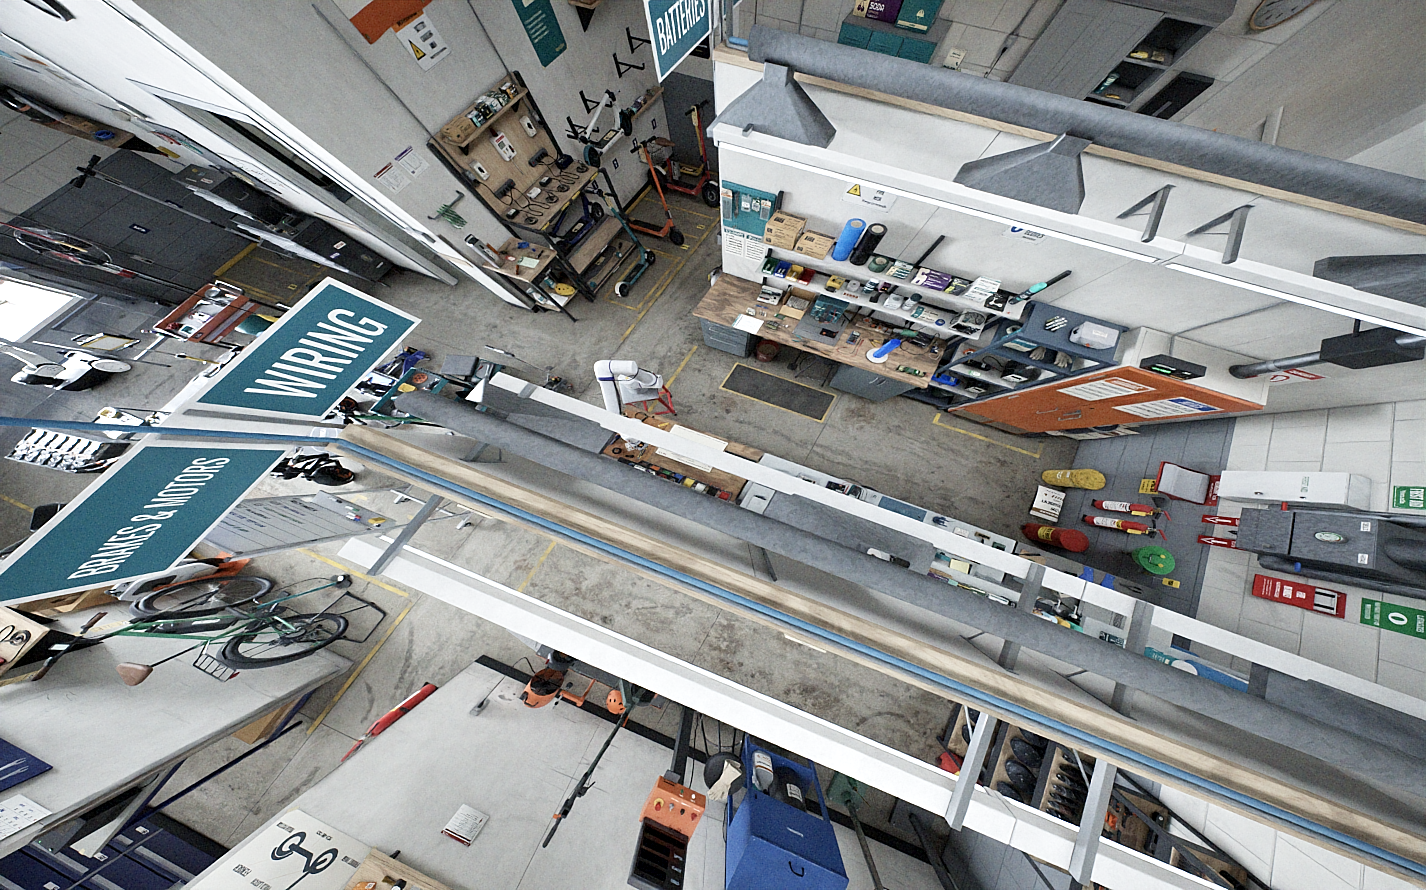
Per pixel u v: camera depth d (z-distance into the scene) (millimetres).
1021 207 1263
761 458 2473
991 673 752
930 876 2340
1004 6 2266
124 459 609
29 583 591
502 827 1793
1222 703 595
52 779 1690
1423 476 1633
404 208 2244
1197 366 1749
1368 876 1279
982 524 3172
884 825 2557
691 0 1132
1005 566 914
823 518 869
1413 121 1260
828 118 1439
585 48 2698
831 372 3598
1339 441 1923
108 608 2569
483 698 2438
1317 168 971
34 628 2033
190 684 2279
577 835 1872
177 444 656
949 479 3288
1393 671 1444
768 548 678
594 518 842
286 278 3891
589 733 2493
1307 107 1667
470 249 2767
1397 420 1788
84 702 2008
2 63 2185
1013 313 1967
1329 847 672
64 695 2008
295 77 1611
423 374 2780
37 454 3160
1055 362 2131
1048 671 940
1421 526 1510
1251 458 2210
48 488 3218
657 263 3977
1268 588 1829
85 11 1377
